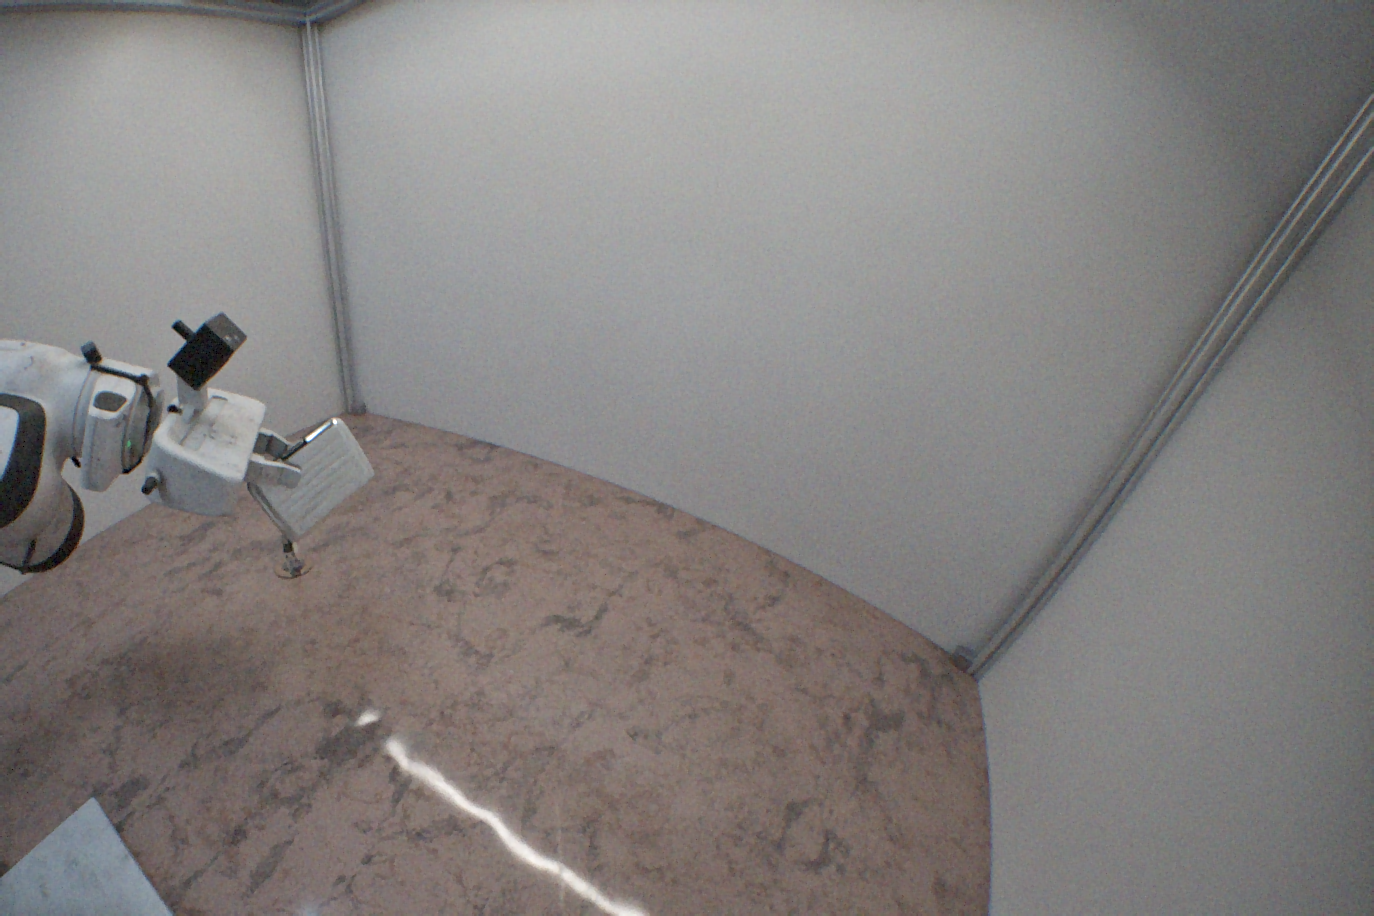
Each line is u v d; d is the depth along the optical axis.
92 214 0.484
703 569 0.663
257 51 0.429
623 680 0.530
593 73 0.345
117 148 0.431
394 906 0.386
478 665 0.555
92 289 0.570
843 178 0.272
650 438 0.731
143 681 0.567
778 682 0.515
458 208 0.635
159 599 0.675
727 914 0.354
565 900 0.379
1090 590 0.262
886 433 0.450
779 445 0.582
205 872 0.408
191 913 0.383
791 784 0.426
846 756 0.439
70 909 0.367
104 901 0.374
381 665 0.562
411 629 0.598
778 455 0.593
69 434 0.296
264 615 0.632
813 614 0.593
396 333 0.920
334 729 0.507
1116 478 0.204
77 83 0.310
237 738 0.505
